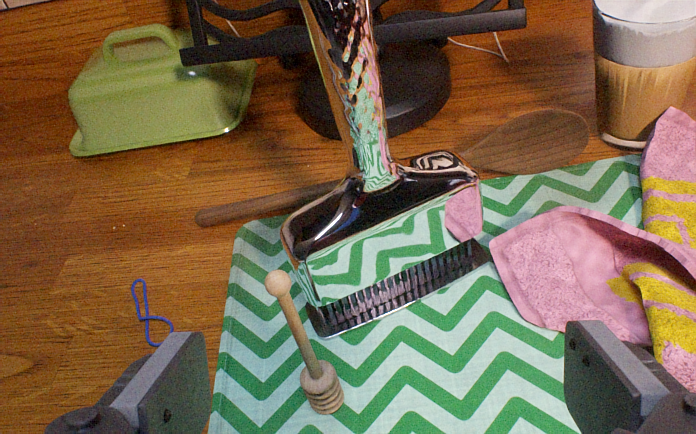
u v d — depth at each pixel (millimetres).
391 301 386
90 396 385
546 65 552
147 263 464
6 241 519
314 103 529
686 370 296
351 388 350
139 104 548
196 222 476
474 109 525
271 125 568
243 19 478
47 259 491
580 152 433
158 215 504
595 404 122
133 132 567
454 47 605
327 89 290
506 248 385
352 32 266
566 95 514
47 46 657
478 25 420
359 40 269
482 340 357
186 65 472
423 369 350
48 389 395
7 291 472
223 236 470
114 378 392
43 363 412
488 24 418
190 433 131
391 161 325
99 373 397
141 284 449
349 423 335
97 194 543
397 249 350
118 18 629
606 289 358
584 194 425
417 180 335
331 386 327
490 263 397
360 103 289
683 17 371
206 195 511
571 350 136
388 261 353
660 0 388
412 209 337
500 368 342
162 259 464
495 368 342
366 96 288
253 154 540
